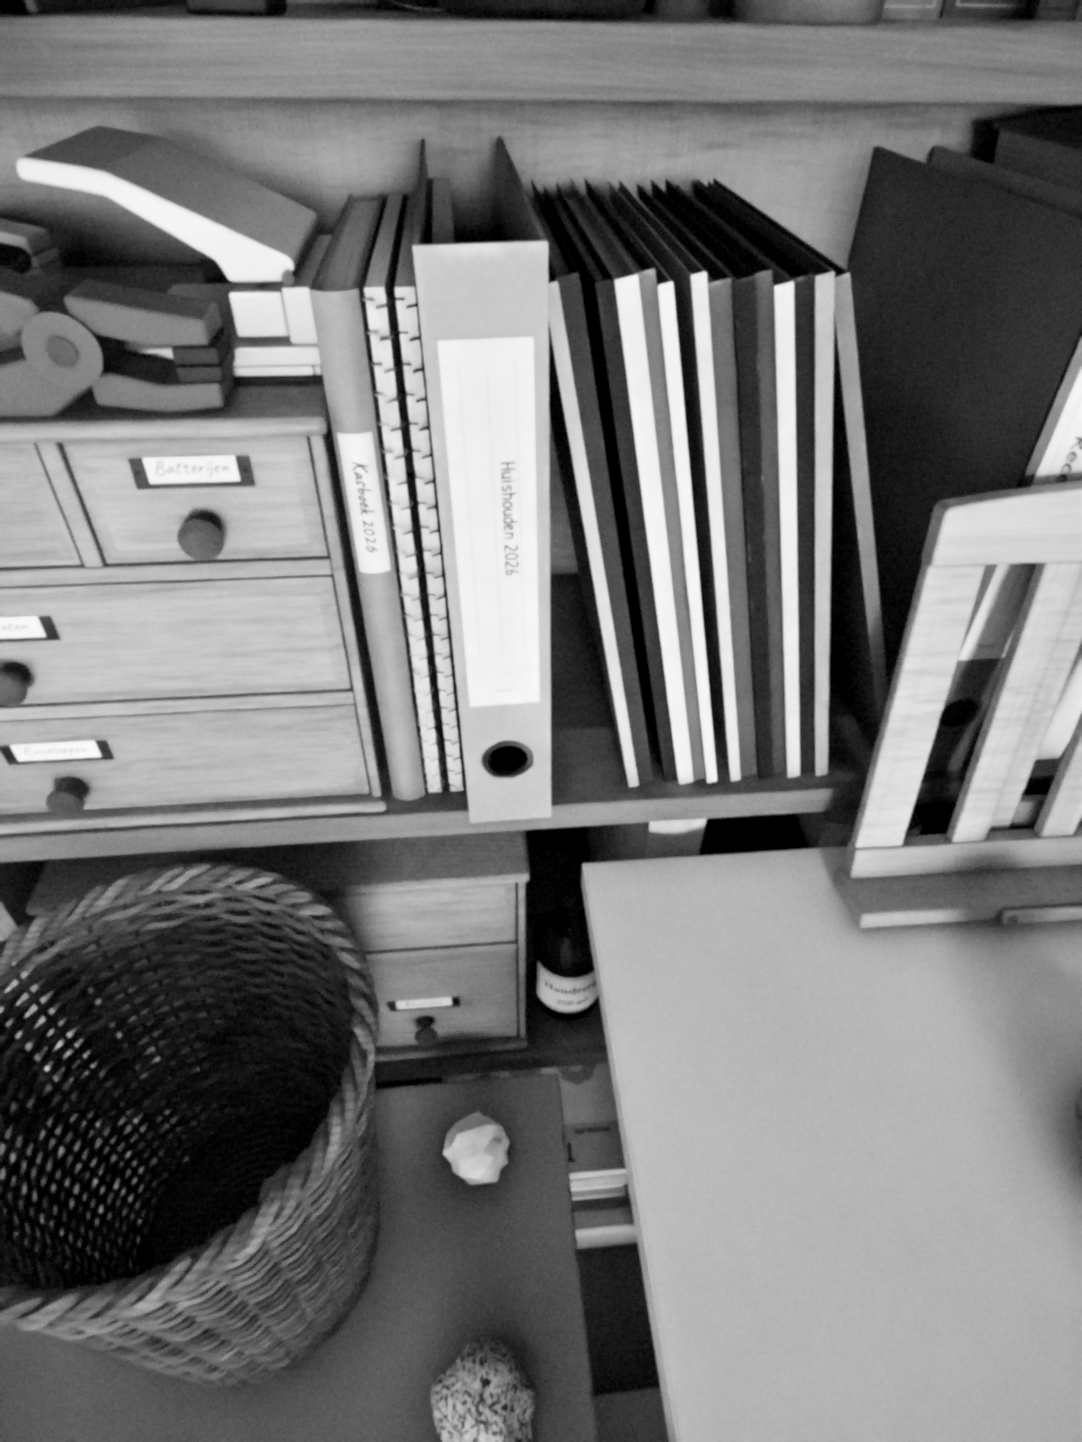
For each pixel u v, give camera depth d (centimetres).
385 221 43.8
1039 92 30.4
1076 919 51.1
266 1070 64.0
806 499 42.1
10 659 43.1
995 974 49.1
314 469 38.5
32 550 39.3
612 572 43.8
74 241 54.2
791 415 38.8
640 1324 97.1
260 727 47.6
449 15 31.6
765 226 42.2
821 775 55.3
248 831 51.9
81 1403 55.2
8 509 37.9
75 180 33.6
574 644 66.0
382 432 40.2
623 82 29.1
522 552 39.6
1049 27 29.8
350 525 40.7
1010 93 30.3
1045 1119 42.8
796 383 38.1
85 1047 53.7
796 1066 44.8
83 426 35.2
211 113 50.5
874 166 54.9
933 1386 34.6
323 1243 46.0
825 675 49.5
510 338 33.3
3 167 51.3
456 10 30.0
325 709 47.5
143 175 35.3
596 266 39.2
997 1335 35.9
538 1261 61.7
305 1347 54.5
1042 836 52.2
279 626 43.3
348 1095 40.9
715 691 52.9
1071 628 46.0
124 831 51.0
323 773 50.4
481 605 41.4
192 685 45.3
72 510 38.3
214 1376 50.8
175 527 39.2
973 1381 34.7
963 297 46.0
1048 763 56.5
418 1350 57.6
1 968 46.8
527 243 31.2
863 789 54.7
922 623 43.3
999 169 48.5
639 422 38.3
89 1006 53.2
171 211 34.5
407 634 45.2
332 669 45.4
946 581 42.1
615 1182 96.7
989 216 43.4
